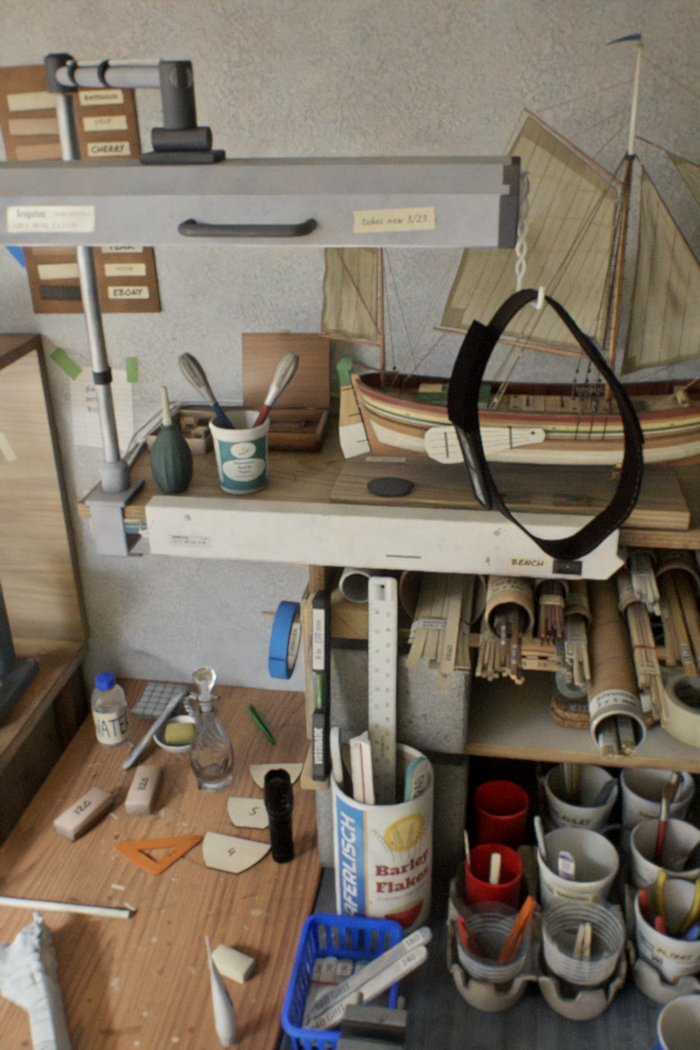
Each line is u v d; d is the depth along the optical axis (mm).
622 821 1346
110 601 1686
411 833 1138
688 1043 1015
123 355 1482
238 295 1412
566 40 1202
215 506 1118
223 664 1706
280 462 1278
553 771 1355
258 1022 1116
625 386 1148
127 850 1359
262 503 1122
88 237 735
